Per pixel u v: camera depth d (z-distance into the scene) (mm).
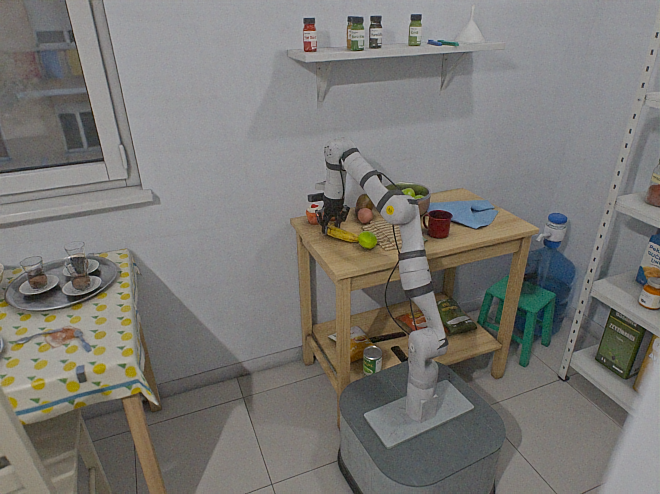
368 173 1499
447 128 2033
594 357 2058
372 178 1487
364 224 1849
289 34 1625
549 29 2011
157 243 1769
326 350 2027
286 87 1699
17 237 1578
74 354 1195
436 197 2082
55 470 1236
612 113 2073
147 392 1210
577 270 2416
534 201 2424
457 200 2048
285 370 2210
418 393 1490
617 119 2057
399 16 1743
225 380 2155
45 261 1645
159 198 1700
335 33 1682
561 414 1948
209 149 1692
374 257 1614
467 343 2050
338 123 1835
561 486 1663
